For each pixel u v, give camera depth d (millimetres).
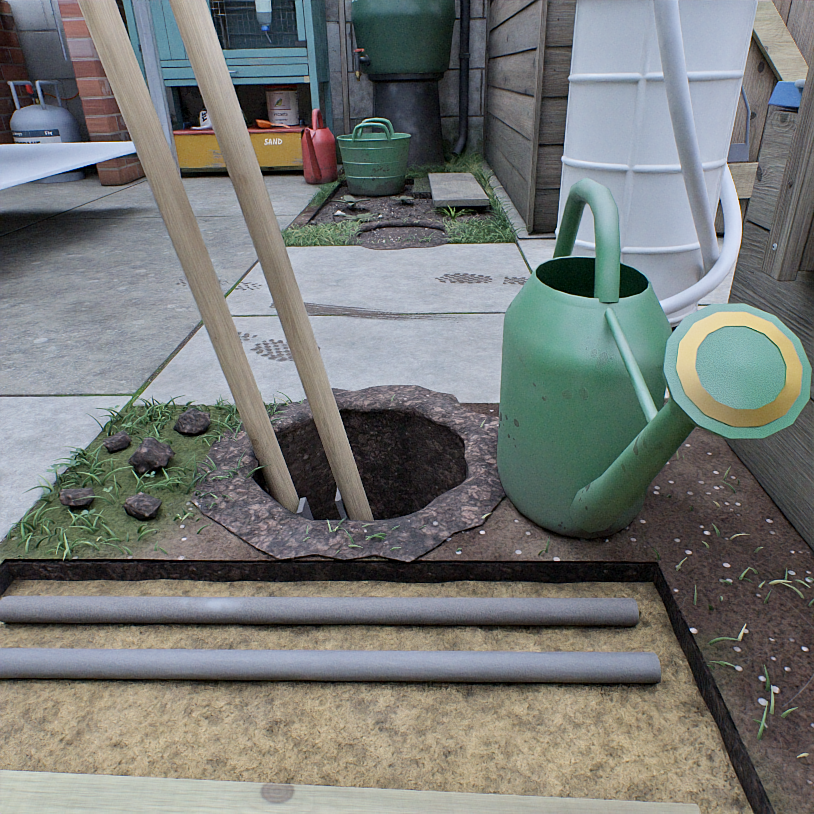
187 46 610
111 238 2021
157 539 696
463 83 3319
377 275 1580
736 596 602
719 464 801
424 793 453
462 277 1542
